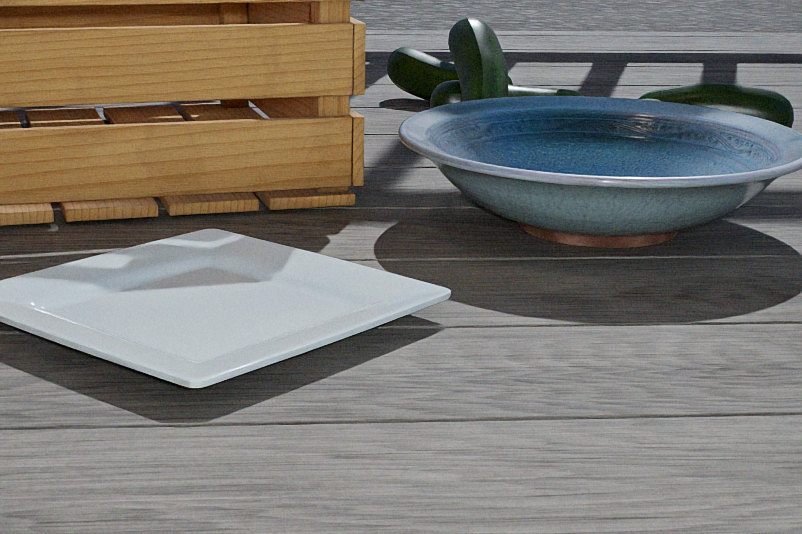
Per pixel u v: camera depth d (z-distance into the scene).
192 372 0.735
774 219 1.113
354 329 0.800
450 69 1.522
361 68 1.088
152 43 1.038
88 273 0.898
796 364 0.809
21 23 1.386
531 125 1.171
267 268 0.925
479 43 1.372
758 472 0.671
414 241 1.035
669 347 0.831
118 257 0.925
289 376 0.777
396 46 1.958
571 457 0.683
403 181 1.210
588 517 0.623
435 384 0.769
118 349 0.764
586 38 2.068
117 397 0.744
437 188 1.189
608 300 0.913
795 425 0.725
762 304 0.911
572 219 0.975
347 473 0.661
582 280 0.952
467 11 2.400
